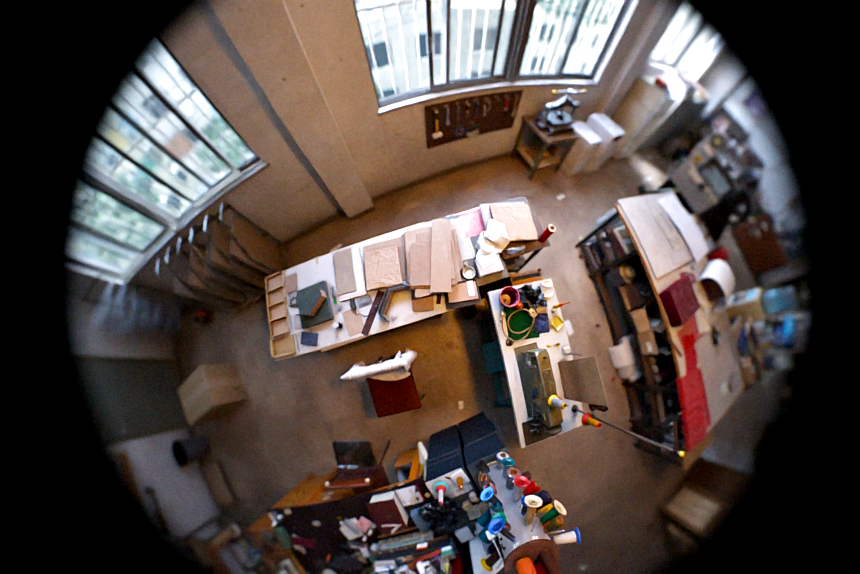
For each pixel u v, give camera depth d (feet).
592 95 6.710
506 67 5.137
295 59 2.629
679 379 3.719
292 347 4.616
